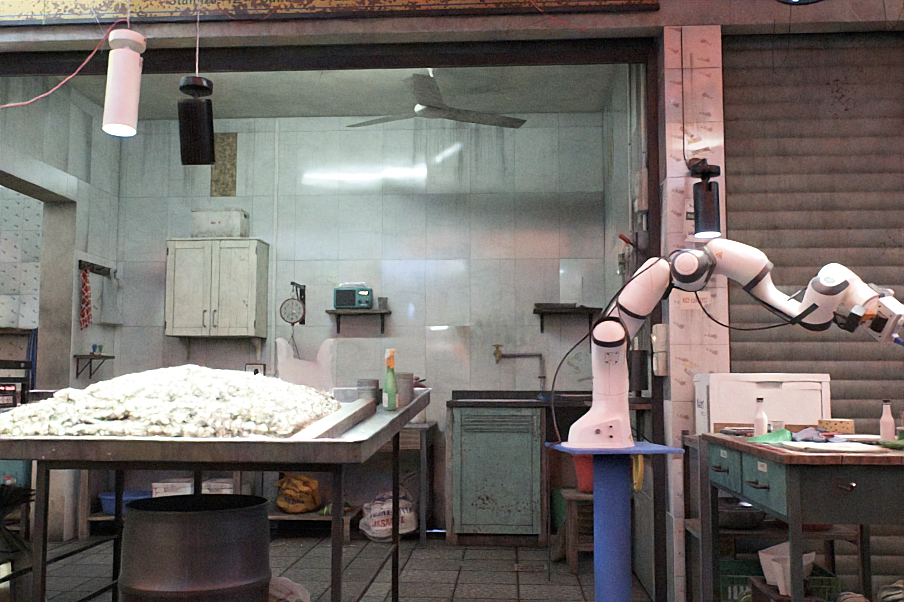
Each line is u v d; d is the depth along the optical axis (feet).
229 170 20.549
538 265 19.881
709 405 10.575
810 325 8.839
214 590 7.946
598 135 20.049
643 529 14.207
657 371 12.003
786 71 12.529
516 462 17.714
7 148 16.089
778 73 12.534
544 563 15.976
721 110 12.003
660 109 12.454
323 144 20.453
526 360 19.714
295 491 18.343
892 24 12.089
